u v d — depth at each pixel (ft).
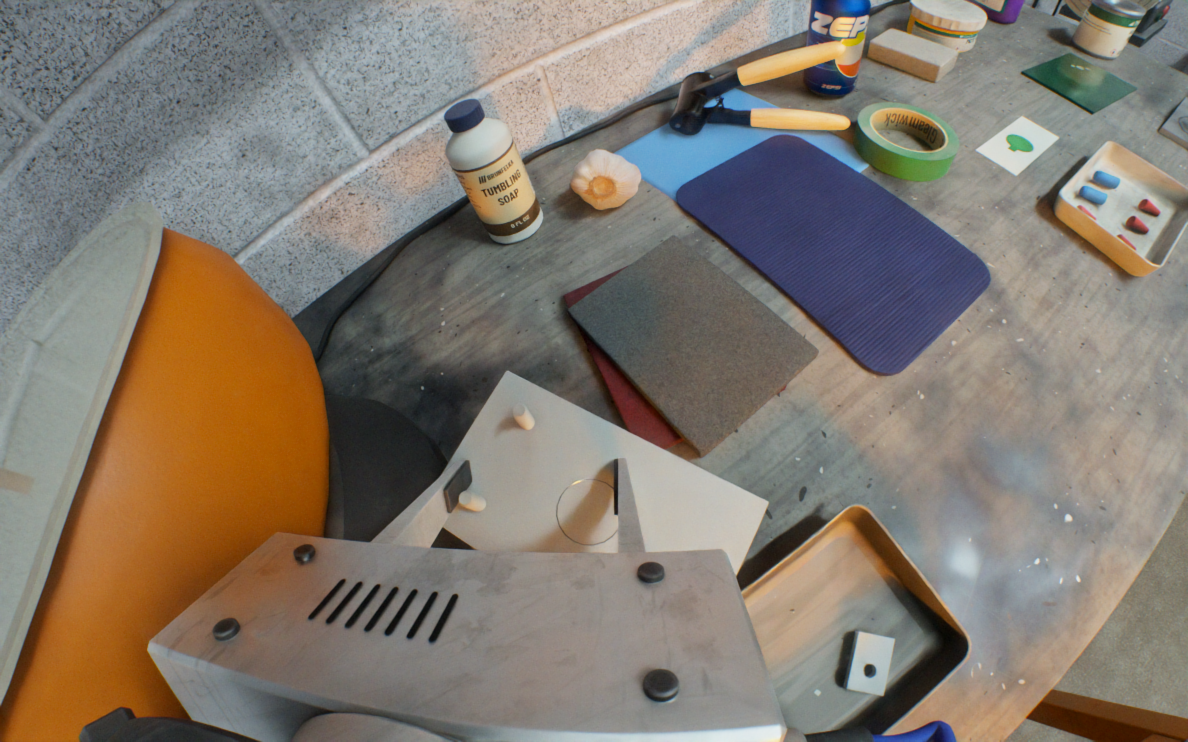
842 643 0.666
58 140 0.681
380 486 0.761
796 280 1.014
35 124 0.628
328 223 1.341
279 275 1.365
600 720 0.192
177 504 0.299
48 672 0.191
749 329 0.939
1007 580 0.619
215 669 0.208
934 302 0.892
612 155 1.169
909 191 1.070
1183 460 0.563
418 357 1.215
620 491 0.560
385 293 1.382
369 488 0.738
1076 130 1.018
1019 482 0.685
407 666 0.228
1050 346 0.773
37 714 0.180
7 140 0.600
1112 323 0.739
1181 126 0.872
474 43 1.145
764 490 0.838
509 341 1.158
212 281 0.430
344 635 0.250
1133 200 0.842
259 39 0.831
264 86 0.924
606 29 1.308
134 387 0.291
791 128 1.268
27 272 0.807
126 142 0.797
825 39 1.143
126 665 0.237
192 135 0.896
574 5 1.184
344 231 1.398
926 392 0.826
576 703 0.204
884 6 1.595
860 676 0.612
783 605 0.727
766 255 1.067
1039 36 1.305
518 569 0.324
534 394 0.755
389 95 1.140
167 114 0.819
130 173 0.853
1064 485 0.648
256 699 0.206
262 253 1.271
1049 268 0.851
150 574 0.267
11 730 0.166
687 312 0.997
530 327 1.161
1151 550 0.528
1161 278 0.732
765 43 1.627
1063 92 1.096
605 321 1.039
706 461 0.895
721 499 0.659
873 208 1.055
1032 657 0.543
